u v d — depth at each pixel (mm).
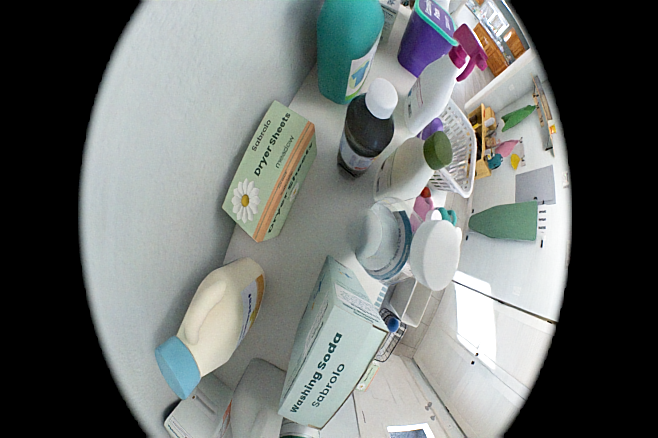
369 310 153
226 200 217
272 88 246
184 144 124
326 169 333
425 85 229
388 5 229
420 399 925
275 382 269
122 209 52
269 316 323
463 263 1557
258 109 241
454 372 926
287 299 325
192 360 105
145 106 52
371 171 334
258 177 219
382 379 1141
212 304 156
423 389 1087
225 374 314
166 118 85
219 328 159
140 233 84
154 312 113
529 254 476
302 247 328
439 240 81
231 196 217
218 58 113
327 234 329
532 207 480
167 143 98
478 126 1490
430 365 1330
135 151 57
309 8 189
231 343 177
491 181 1331
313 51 299
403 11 357
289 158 220
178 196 141
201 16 59
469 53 102
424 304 610
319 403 120
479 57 86
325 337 123
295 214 330
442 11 175
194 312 128
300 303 325
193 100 111
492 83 990
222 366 314
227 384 312
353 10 140
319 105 337
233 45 121
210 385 262
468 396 560
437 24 170
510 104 827
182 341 111
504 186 1047
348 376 124
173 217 140
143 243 91
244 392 205
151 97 55
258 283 276
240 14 98
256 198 218
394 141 337
